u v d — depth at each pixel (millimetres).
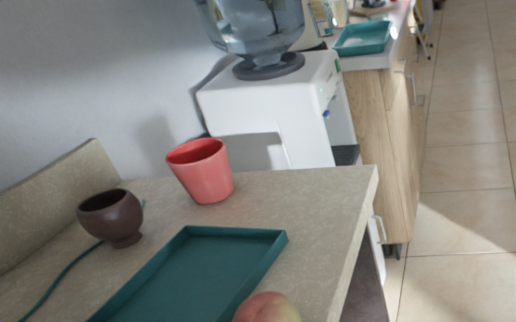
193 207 914
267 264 733
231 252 779
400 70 1974
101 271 780
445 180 2647
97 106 1010
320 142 1330
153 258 754
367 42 1723
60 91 932
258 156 1368
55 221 882
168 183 1004
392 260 2130
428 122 3298
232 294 696
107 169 1002
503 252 2098
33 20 907
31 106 879
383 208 1956
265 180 971
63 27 956
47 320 699
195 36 1372
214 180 889
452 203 2453
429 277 2014
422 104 2429
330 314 650
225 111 1290
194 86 1354
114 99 1056
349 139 1632
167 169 1220
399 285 1993
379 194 1915
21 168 853
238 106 1279
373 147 1789
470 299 1886
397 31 1816
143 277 737
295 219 844
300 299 677
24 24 892
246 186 959
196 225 815
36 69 896
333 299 670
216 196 911
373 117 1716
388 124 1731
